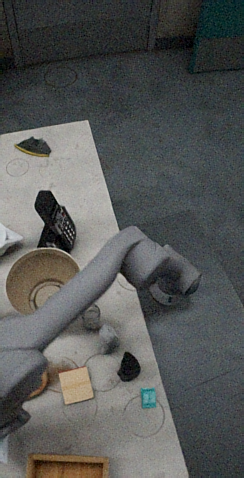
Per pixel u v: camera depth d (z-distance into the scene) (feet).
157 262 1.666
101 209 3.240
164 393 2.537
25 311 2.662
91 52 7.945
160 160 6.656
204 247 3.362
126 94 7.471
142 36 7.880
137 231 1.749
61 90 7.470
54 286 2.834
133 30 7.699
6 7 6.550
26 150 3.494
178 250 3.338
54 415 2.439
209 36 7.108
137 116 7.171
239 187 6.443
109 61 7.989
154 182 6.416
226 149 6.857
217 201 6.280
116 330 2.743
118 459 2.319
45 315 1.389
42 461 2.263
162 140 6.891
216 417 2.674
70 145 3.577
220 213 6.167
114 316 2.793
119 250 1.565
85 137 3.633
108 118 7.116
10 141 3.581
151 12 7.379
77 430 2.399
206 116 7.258
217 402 2.727
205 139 6.953
